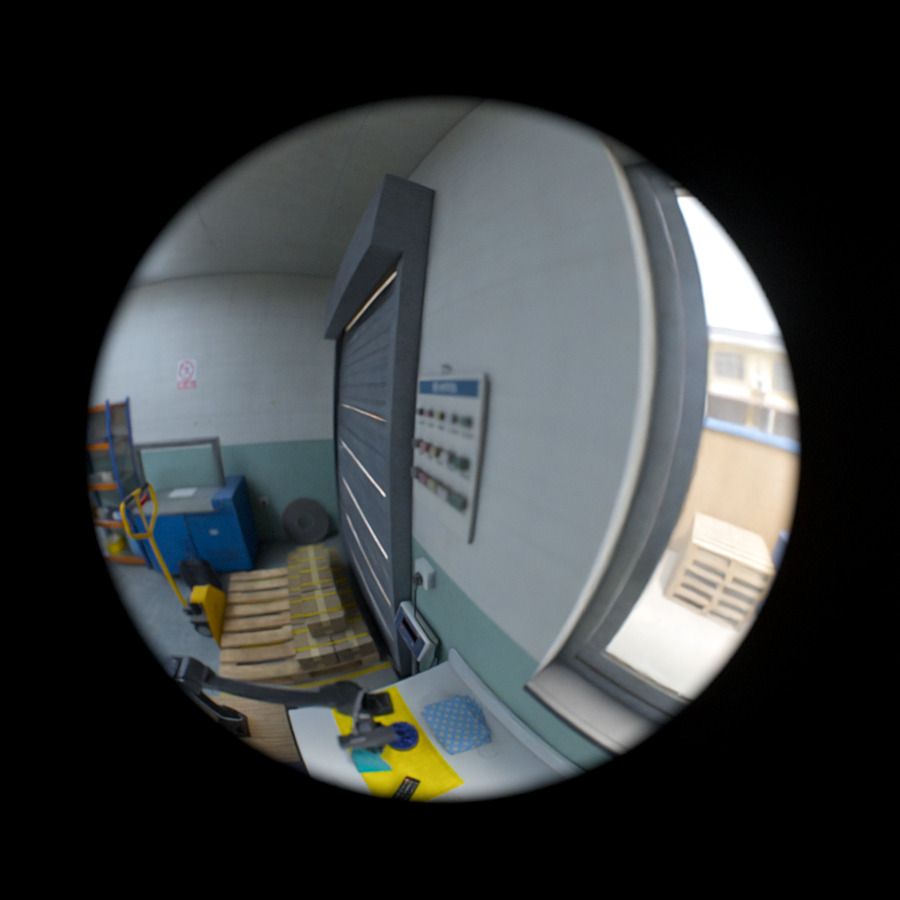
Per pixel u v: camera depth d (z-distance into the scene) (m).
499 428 0.466
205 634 0.869
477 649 0.559
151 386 1.209
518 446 0.428
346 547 2.225
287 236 1.147
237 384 1.787
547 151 0.218
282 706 0.438
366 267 0.702
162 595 0.947
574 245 0.267
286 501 2.307
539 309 0.353
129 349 0.919
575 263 0.276
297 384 2.133
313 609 1.127
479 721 0.421
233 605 1.189
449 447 0.589
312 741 0.280
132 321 0.846
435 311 0.635
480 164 0.375
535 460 0.397
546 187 0.263
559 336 0.331
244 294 1.570
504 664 0.461
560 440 0.352
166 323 1.147
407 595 0.943
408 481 0.817
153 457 1.340
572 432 0.333
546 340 0.353
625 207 0.172
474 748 0.335
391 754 0.300
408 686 0.559
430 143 0.516
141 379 1.110
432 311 0.649
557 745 0.261
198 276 1.199
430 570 0.736
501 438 0.463
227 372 1.699
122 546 0.944
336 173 0.653
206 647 0.799
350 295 0.961
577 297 0.290
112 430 0.936
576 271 0.279
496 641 0.489
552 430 0.364
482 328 0.480
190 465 1.628
